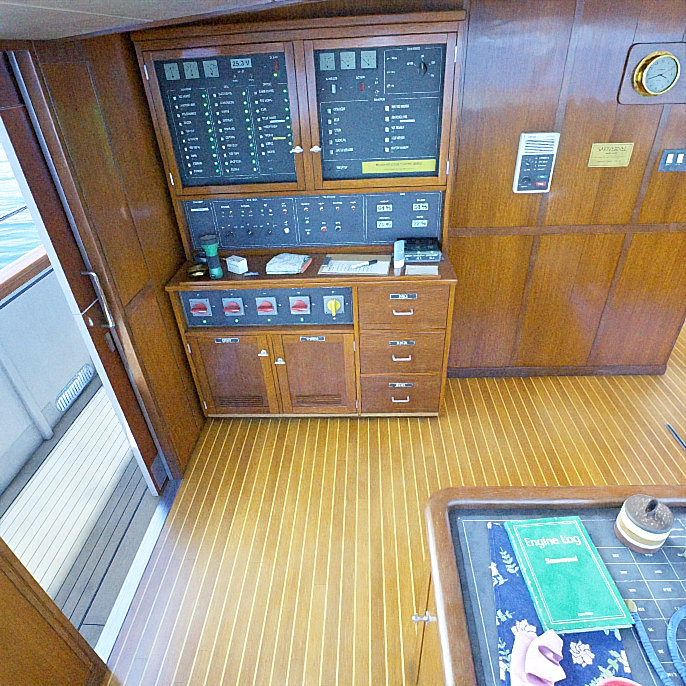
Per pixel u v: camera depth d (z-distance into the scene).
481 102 1.953
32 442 2.399
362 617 1.633
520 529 0.885
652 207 2.169
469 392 2.665
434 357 2.176
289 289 2.060
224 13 1.245
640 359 2.667
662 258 2.311
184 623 1.640
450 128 1.877
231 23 1.686
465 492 0.962
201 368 2.275
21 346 2.343
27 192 1.331
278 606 1.680
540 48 1.831
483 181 2.140
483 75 1.896
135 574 1.804
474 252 2.341
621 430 2.345
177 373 2.190
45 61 1.283
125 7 0.956
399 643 1.553
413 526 1.939
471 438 2.355
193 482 2.197
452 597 0.779
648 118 1.953
